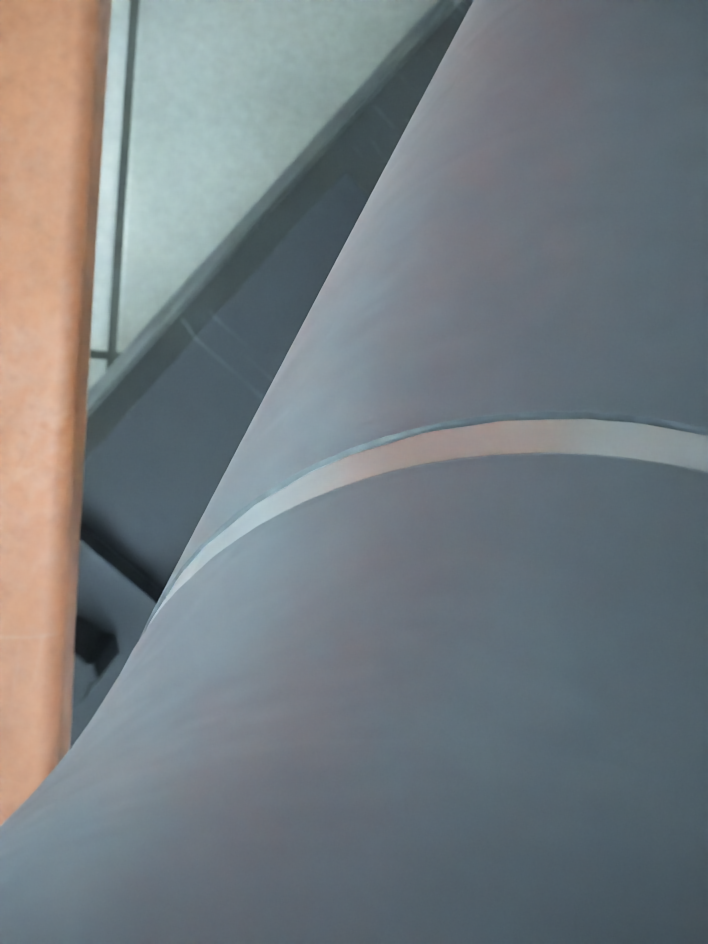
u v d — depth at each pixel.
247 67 1.420
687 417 0.115
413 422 0.119
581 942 0.077
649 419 0.115
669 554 0.105
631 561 0.105
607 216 0.133
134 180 1.442
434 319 0.129
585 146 0.141
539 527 0.107
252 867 0.082
